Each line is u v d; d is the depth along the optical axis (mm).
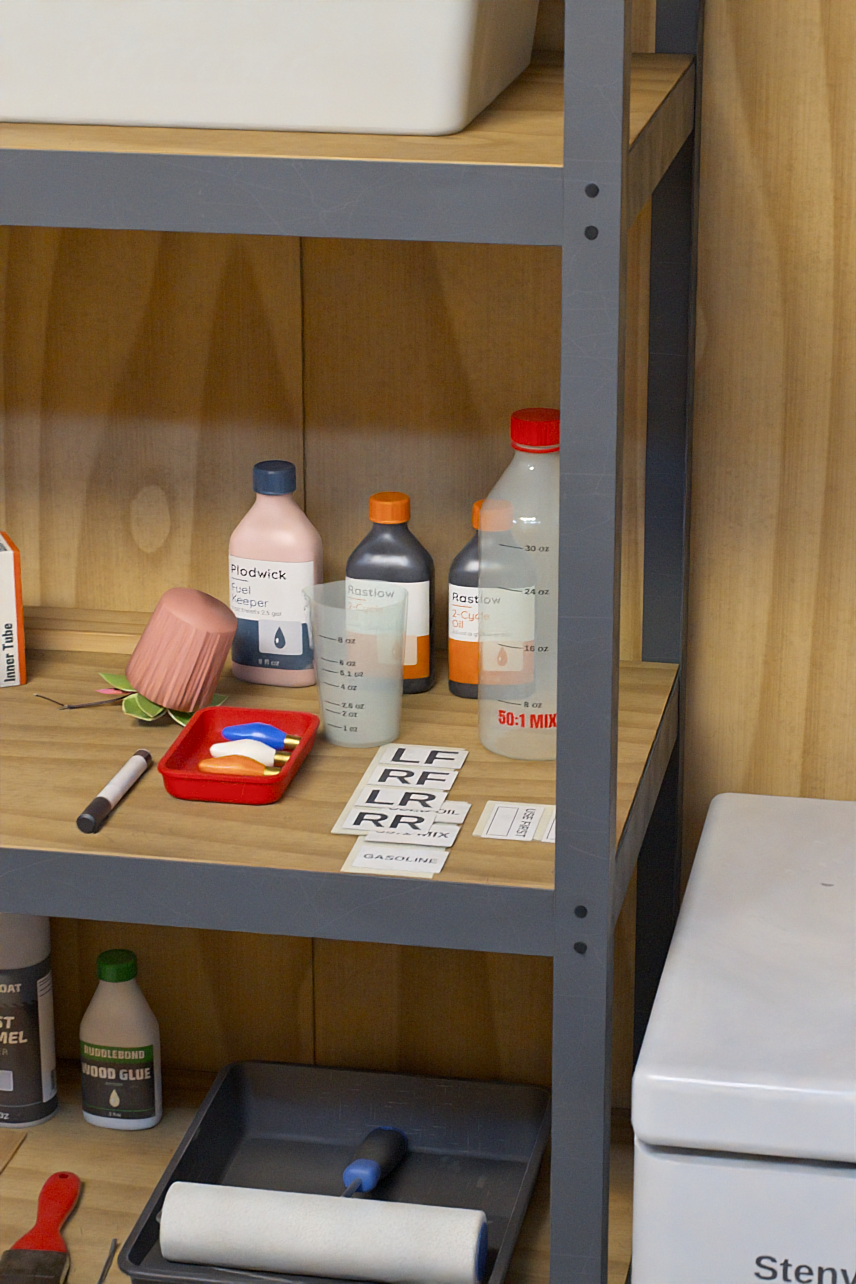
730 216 2328
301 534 2355
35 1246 2349
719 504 2405
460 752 2260
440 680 2409
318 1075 2517
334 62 1951
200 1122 2431
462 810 2155
